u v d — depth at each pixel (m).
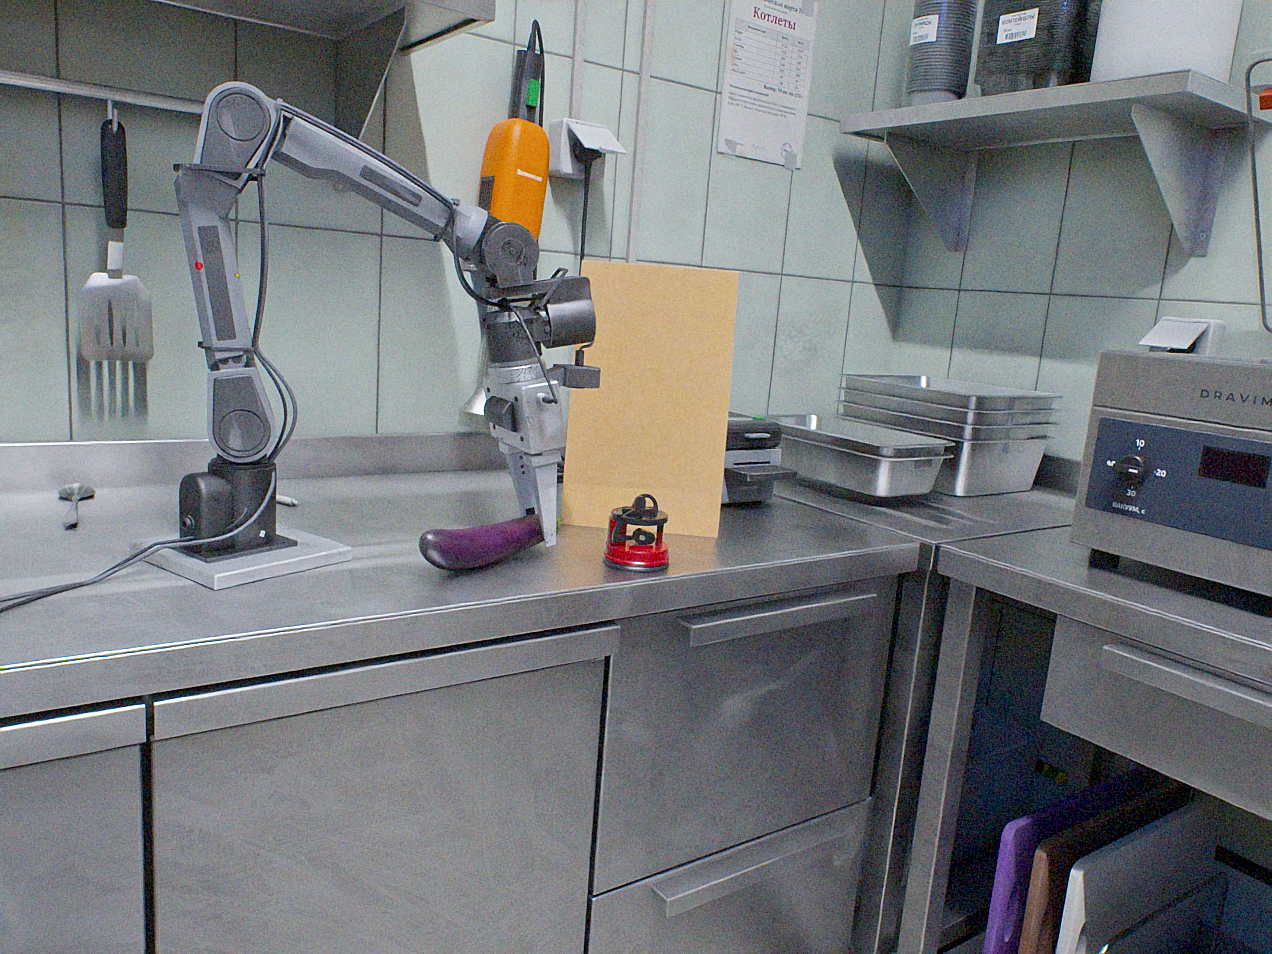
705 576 1.060
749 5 1.683
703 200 1.711
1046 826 1.345
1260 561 1.038
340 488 1.323
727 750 1.170
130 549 0.956
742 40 1.689
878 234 1.984
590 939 1.102
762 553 1.151
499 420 1.021
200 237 0.884
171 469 1.268
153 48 1.186
